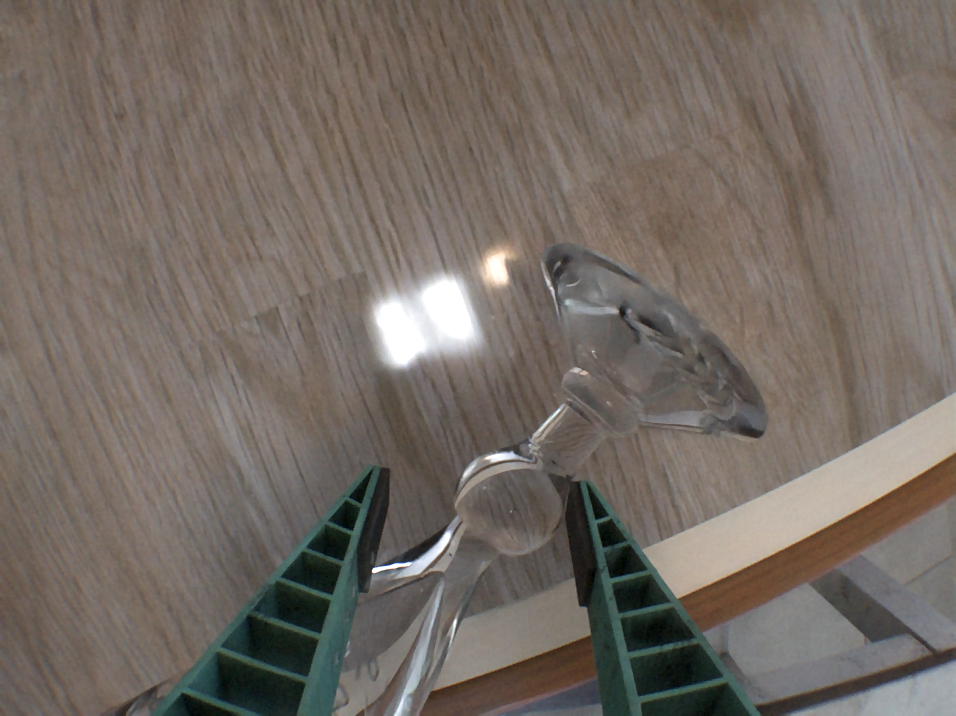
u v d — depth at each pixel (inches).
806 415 9.09
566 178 8.49
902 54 8.49
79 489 8.64
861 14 8.38
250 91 8.11
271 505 8.82
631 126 8.45
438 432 8.82
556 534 9.09
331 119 8.22
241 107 8.13
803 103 8.52
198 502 8.76
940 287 8.99
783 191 8.66
